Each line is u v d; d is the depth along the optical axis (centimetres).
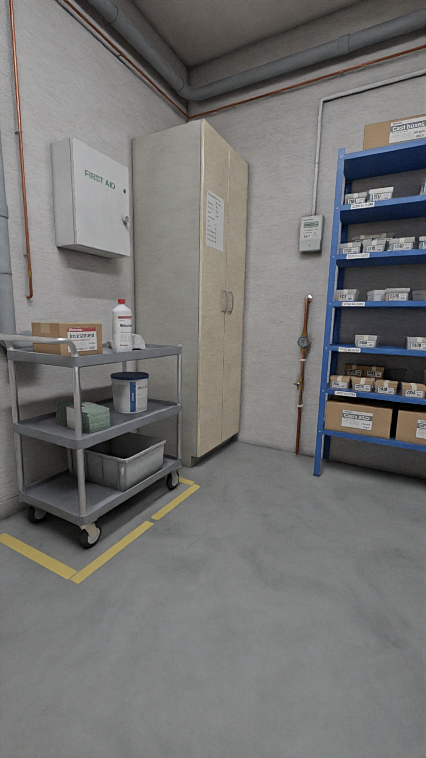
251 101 226.0
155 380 220.5
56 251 168.5
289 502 178.0
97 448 185.8
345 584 123.1
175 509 169.0
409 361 203.4
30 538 144.5
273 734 77.9
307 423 238.6
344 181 206.5
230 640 100.5
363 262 193.5
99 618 106.9
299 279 227.4
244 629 104.2
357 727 79.6
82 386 190.7
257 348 248.6
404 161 178.5
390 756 74.4
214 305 209.9
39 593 115.9
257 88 223.1
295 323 232.8
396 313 203.2
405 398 180.2
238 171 219.5
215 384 221.6
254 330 247.8
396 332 204.6
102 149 186.3
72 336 136.5
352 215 189.8
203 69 238.6
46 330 133.0
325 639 101.5
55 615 107.6
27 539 143.8
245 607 112.2
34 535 146.5
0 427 153.2
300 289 228.0
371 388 191.5
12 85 143.1
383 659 95.9
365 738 77.5
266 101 221.5
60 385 178.2
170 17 202.9
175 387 213.6
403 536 151.7
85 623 105.0
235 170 215.8
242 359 255.6
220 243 208.5
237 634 102.5
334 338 221.3
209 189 191.5
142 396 172.2
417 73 180.9
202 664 93.3
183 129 186.3
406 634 103.8
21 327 157.0
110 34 183.2
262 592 118.6
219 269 210.8
